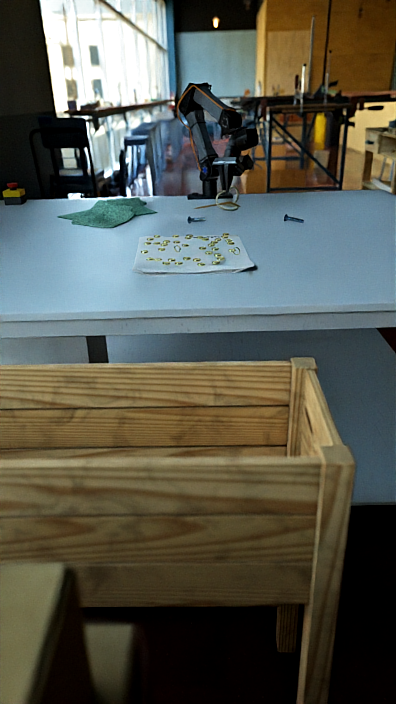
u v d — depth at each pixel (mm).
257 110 5060
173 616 1322
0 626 382
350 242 1462
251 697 1146
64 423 981
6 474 687
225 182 1937
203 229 1654
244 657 1224
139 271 1233
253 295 1101
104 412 968
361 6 11775
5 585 412
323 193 2168
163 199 2150
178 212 1904
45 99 4674
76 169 4259
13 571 424
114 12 7876
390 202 1951
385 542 1519
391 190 3560
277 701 1138
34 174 4366
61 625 393
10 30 3935
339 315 1064
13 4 4006
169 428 981
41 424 982
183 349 2170
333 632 803
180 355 2120
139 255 1393
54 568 425
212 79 15963
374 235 1523
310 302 1055
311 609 784
